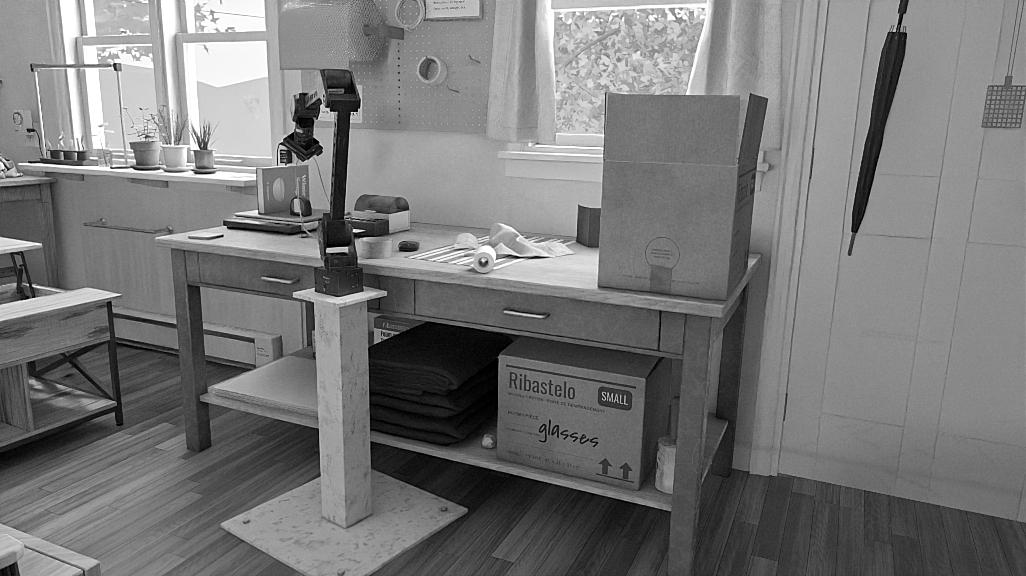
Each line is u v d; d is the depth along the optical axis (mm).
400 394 2194
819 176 2250
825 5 2146
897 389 2281
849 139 2197
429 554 1993
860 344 2300
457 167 2741
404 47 2705
